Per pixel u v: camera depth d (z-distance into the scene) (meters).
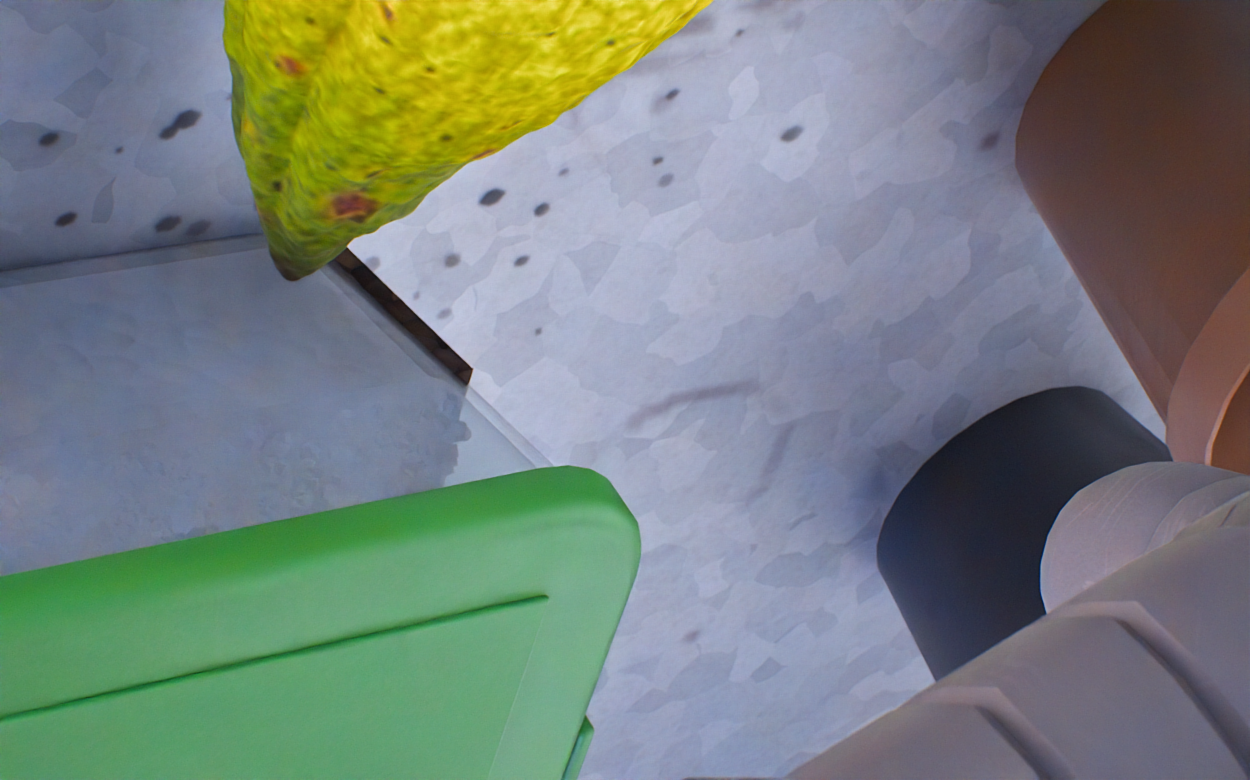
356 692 0.498
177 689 0.474
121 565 0.461
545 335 0.619
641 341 0.636
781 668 0.759
